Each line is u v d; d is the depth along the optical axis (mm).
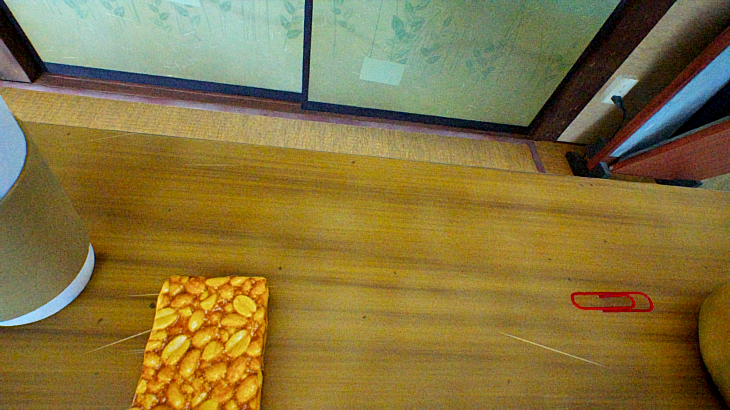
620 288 204
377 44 1049
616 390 170
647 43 1047
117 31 1041
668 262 220
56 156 192
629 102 1227
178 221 183
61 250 130
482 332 176
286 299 169
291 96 1241
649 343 187
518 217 221
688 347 190
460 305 182
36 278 124
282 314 165
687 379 179
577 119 1288
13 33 1030
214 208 190
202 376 134
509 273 197
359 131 1228
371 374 157
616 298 199
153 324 142
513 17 989
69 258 136
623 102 1151
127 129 1074
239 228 186
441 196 220
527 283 195
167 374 132
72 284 146
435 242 201
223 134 1124
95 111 1091
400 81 1156
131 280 163
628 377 175
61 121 1050
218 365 137
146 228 178
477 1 952
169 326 141
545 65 1115
